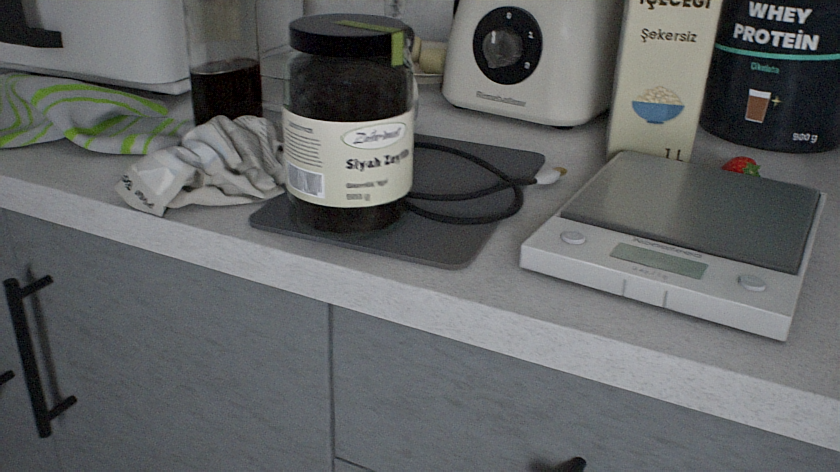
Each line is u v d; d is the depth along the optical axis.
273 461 0.638
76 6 0.763
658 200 0.557
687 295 0.452
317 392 0.583
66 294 0.673
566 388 0.483
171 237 0.560
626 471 0.487
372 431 0.573
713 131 0.763
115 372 0.686
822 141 0.723
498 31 0.722
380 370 0.546
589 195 0.561
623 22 0.653
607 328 0.446
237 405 0.630
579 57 0.730
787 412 0.406
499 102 0.775
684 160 0.668
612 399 0.471
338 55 0.470
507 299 0.471
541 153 0.705
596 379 0.450
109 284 0.642
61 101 0.661
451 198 0.587
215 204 0.574
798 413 0.404
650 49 0.633
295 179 0.516
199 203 0.571
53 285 0.677
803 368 0.416
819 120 0.712
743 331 0.448
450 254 0.513
